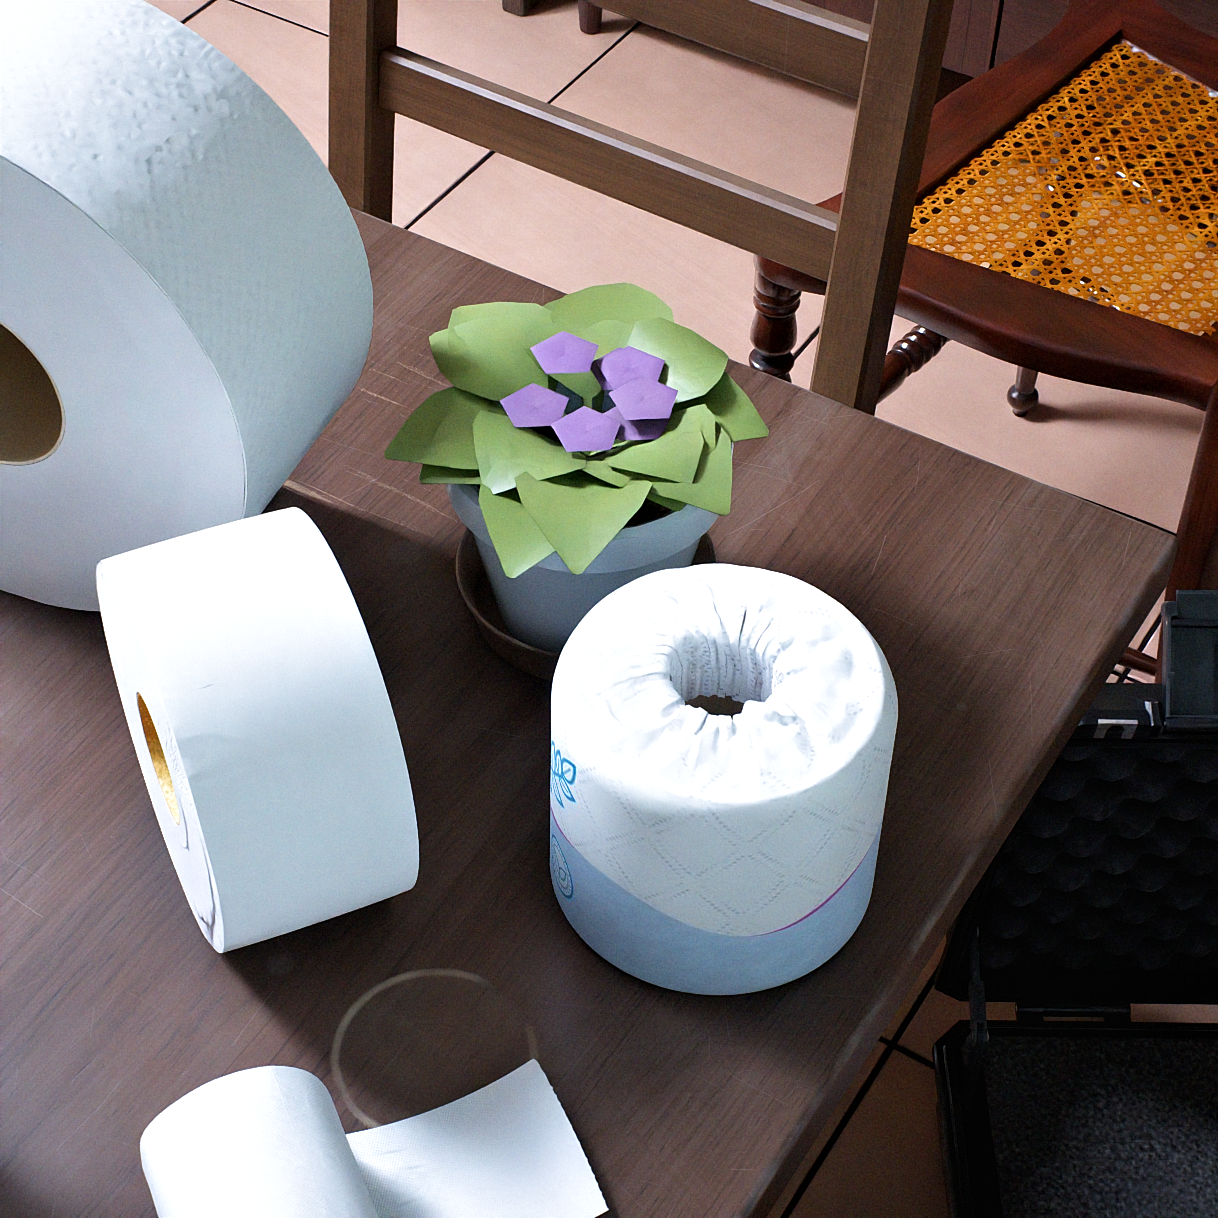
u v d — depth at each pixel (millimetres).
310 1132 708
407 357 1052
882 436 1020
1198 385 1535
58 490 884
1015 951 1590
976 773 885
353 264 876
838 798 749
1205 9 2151
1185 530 1615
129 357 818
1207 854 1465
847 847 776
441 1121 774
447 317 1073
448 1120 774
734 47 1335
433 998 810
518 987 814
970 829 866
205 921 802
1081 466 2142
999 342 1571
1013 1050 1593
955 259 1618
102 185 786
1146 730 1295
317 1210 686
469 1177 760
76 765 881
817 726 758
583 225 2388
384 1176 757
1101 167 1952
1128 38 1828
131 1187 757
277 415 846
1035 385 2222
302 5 2671
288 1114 709
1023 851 1464
